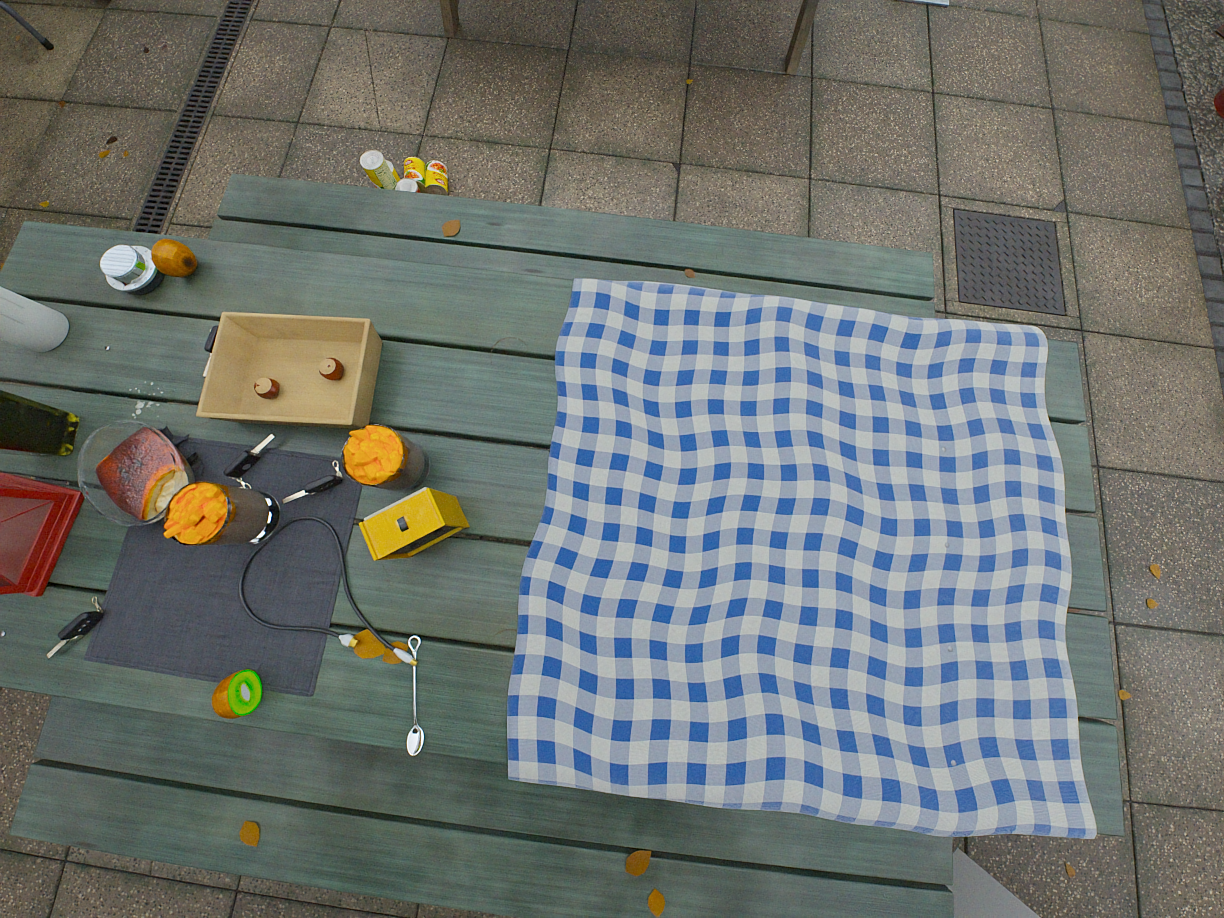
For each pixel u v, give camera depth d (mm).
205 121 1661
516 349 682
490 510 630
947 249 1581
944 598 611
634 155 1648
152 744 826
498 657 589
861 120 1696
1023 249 1588
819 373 678
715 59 1749
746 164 1646
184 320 686
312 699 576
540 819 810
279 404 652
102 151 1626
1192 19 1844
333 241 1055
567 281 707
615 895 786
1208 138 1708
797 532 628
